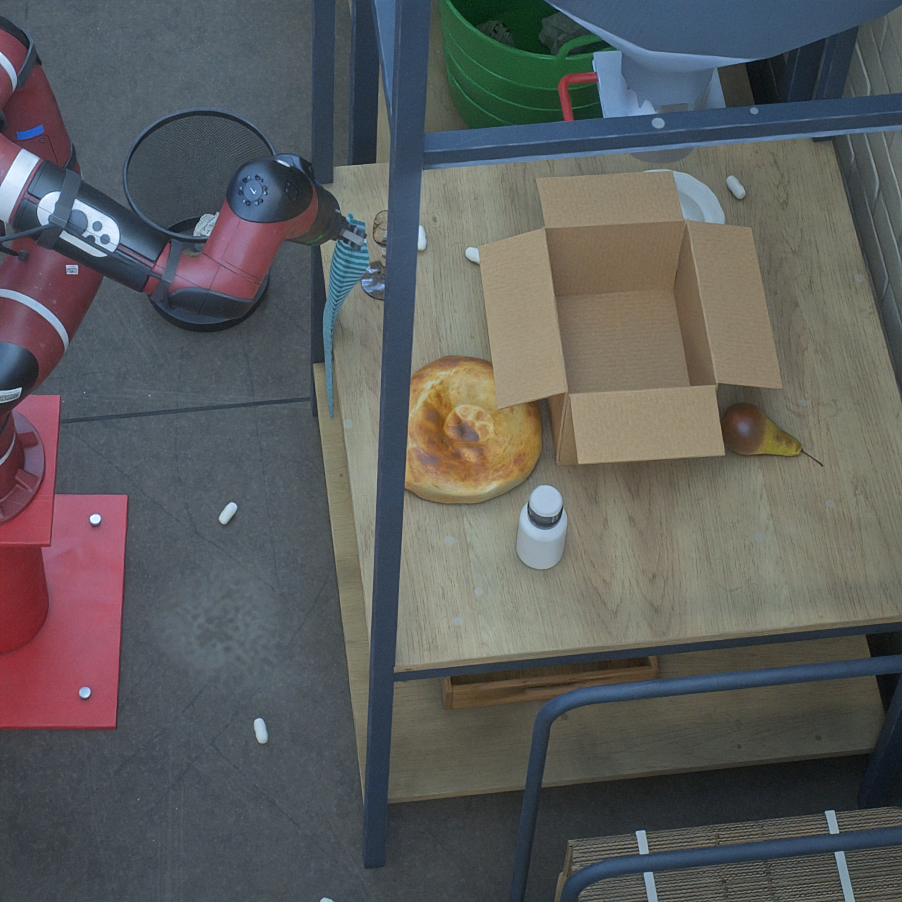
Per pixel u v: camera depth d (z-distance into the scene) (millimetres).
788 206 3926
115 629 4167
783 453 3655
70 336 3627
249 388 4449
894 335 3945
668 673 3977
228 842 3977
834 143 4210
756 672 3279
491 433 3662
